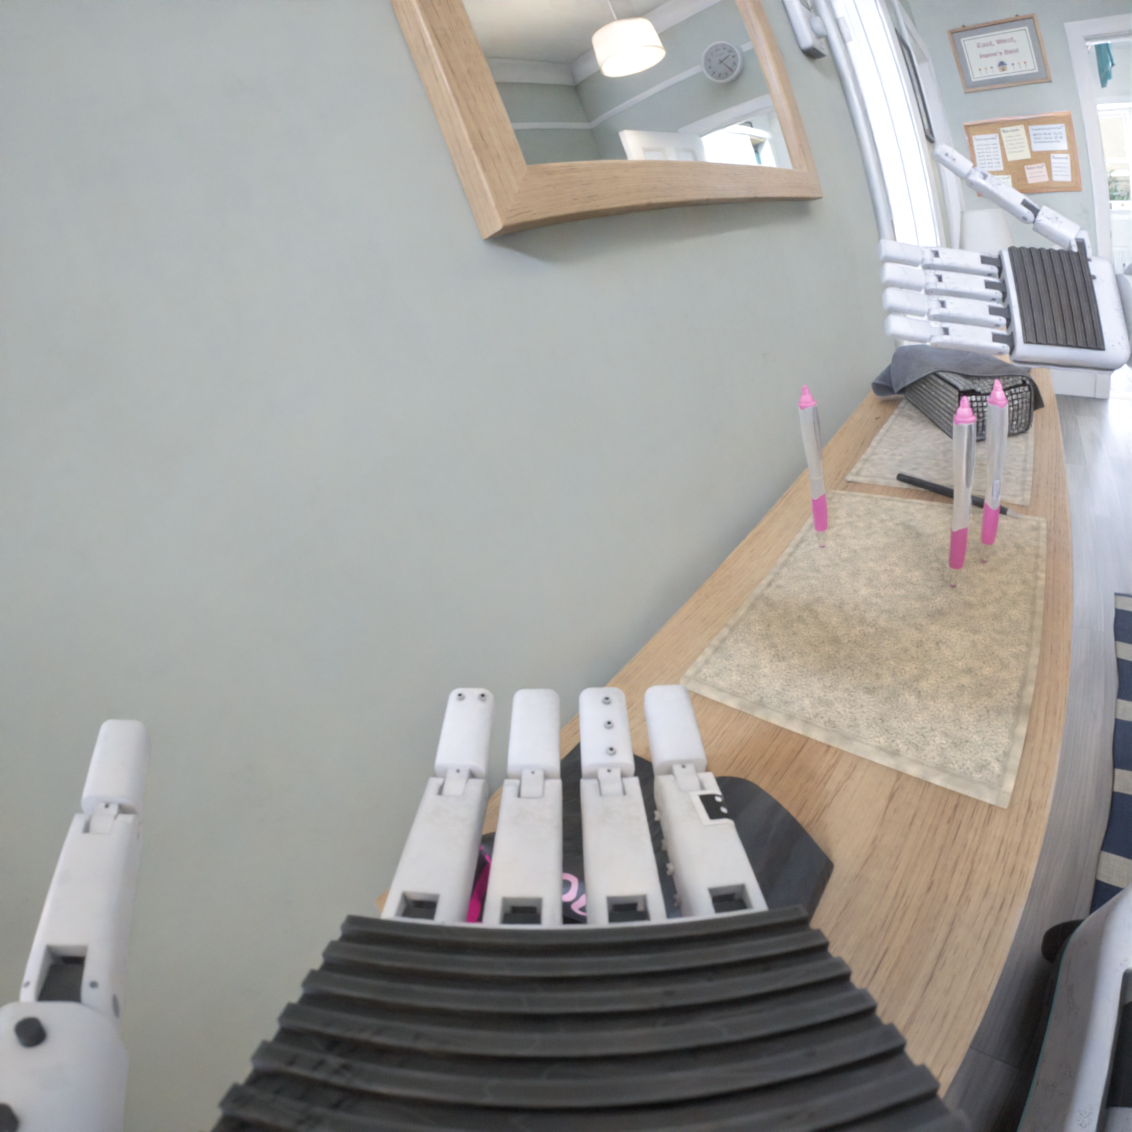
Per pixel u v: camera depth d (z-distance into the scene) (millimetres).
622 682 361
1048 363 221
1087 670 872
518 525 316
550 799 111
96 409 149
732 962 53
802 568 393
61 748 151
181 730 194
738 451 479
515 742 129
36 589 140
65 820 150
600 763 123
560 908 81
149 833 182
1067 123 1192
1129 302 164
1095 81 1982
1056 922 515
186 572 189
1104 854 548
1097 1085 171
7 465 124
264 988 228
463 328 263
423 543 273
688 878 87
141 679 179
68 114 97
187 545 188
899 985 139
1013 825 169
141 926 175
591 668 386
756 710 293
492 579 309
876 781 225
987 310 227
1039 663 231
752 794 207
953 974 131
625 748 127
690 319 396
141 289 149
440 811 105
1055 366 218
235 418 193
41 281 117
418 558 273
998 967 123
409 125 208
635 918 79
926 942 148
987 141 1562
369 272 219
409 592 272
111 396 152
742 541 465
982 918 144
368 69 181
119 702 172
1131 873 486
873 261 735
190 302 166
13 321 113
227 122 148
